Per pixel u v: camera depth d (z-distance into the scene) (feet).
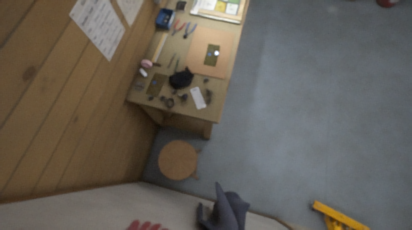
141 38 3.993
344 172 6.309
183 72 4.046
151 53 4.335
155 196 4.213
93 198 2.816
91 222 1.976
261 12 8.548
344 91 7.278
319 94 7.232
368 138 6.687
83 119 2.855
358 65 7.657
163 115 6.287
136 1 3.469
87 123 2.966
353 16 8.478
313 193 6.092
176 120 6.233
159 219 2.670
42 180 2.409
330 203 6.002
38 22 1.902
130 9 3.346
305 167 6.353
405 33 8.169
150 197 3.964
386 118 6.931
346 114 6.973
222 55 4.301
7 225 1.541
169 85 4.070
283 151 6.523
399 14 8.505
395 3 8.429
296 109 7.029
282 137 6.683
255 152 6.509
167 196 4.617
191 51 4.333
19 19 1.742
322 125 6.832
